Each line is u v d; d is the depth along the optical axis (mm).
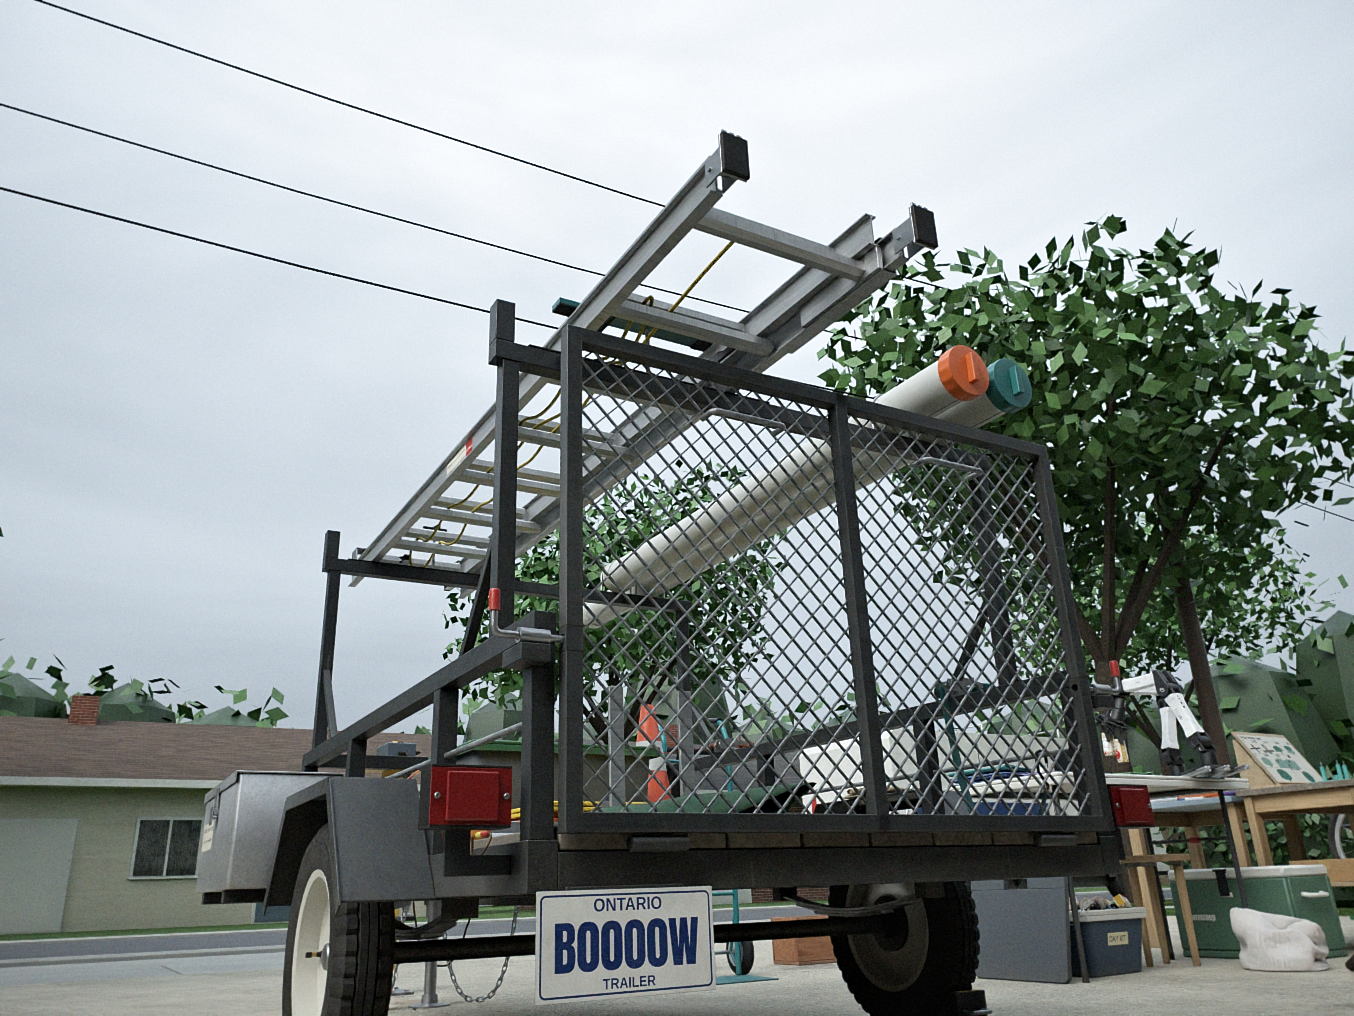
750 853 1689
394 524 3110
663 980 1530
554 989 1446
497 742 2833
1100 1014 2832
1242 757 5143
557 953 1464
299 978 2133
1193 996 3171
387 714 2322
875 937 2771
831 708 1857
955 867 1896
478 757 2819
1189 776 4314
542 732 1581
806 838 1757
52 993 4976
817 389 2072
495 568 1835
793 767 1773
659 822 1585
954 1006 2485
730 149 1563
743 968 4513
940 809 2546
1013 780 4053
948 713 1998
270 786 2459
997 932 3999
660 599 3761
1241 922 4011
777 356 2099
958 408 2433
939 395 2316
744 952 4519
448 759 1972
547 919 1473
